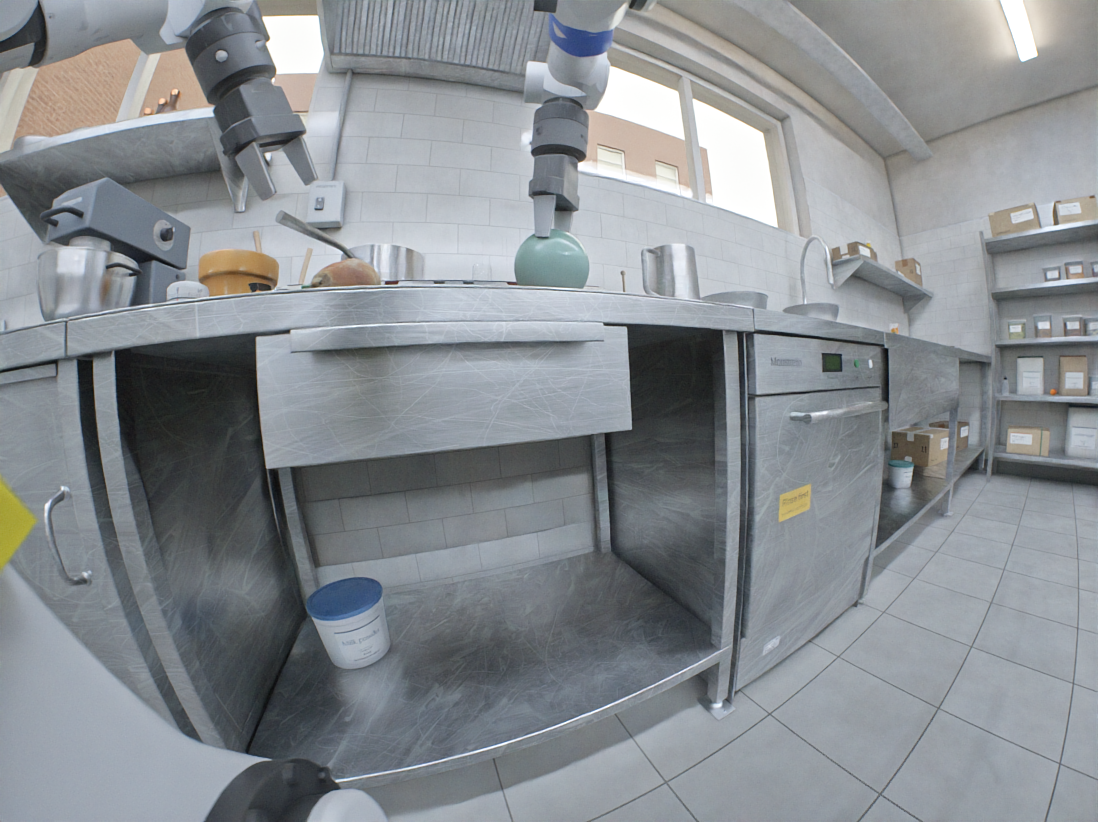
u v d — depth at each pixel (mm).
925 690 605
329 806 73
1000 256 1831
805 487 749
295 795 76
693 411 805
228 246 680
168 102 437
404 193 912
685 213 1397
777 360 673
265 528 674
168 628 248
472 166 999
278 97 248
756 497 671
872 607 983
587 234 1201
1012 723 416
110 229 303
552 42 308
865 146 2298
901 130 1866
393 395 373
